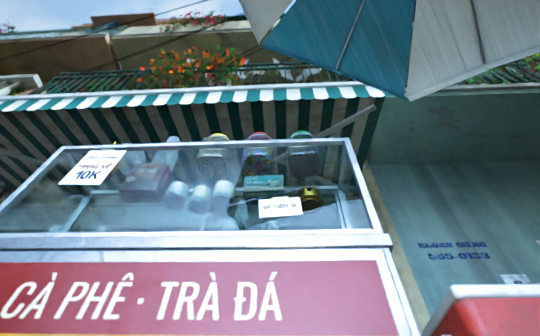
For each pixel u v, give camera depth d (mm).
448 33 1542
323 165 3058
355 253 695
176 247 730
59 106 2240
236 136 2738
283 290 631
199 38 6074
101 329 585
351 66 1616
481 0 1472
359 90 2172
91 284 667
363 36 1563
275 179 1005
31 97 2368
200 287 647
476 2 1480
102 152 1122
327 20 1517
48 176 3282
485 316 598
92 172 1023
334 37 1555
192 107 2475
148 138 2775
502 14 1476
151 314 604
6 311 626
